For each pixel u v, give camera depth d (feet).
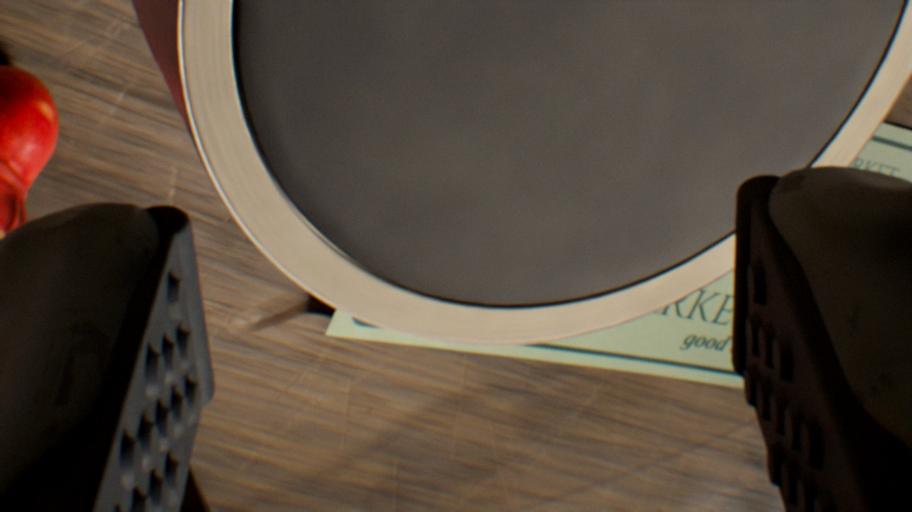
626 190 0.625
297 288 1.000
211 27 0.533
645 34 0.598
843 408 0.300
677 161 0.629
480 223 0.606
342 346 1.032
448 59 0.571
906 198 0.360
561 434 1.136
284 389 1.029
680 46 0.606
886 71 0.652
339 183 0.576
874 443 0.290
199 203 0.949
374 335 1.024
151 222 0.367
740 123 0.633
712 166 0.637
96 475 0.291
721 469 1.215
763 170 0.648
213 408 1.015
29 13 0.861
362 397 1.055
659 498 1.203
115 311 0.336
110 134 0.909
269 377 1.021
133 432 0.315
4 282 0.347
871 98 0.655
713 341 1.151
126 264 0.349
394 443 1.082
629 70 0.602
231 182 0.560
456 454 1.107
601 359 1.117
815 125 0.648
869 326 0.317
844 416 0.297
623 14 0.591
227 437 1.028
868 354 0.310
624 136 0.614
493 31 0.573
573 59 0.591
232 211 0.566
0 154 0.814
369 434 1.071
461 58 0.573
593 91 0.600
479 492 1.131
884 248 0.342
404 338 1.035
